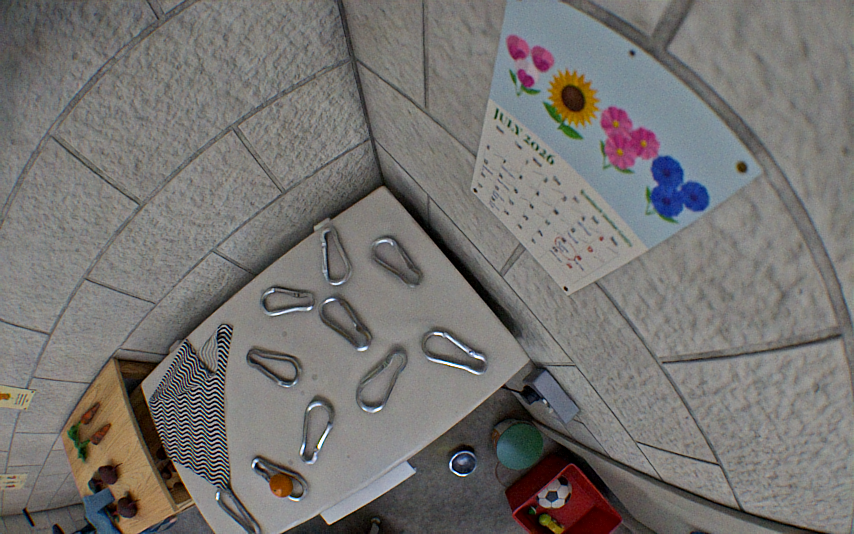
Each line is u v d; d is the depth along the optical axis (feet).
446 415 1.631
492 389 1.687
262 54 1.028
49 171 0.472
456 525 3.487
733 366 0.531
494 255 1.635
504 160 0.992
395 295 1.872
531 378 2.119
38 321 0.671
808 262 0.247
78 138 0.544
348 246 1.980
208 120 1.093
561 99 0.613
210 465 1.415
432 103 1.128
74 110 0.451
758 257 0.366
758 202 0.321
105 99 0.562
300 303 1.845
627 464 1.696
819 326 0.240
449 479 3.768
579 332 1.302
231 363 1.691
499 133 0.912
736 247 0.413
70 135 0.497
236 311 1.814
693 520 1.221
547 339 1.713
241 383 1.650
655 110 0.424
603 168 0.647
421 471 3.810
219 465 1.426
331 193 2.320
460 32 0.709
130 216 1.064
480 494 3.676
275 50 1.058
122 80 0.579
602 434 1.827
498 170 1.065
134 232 1.141
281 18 0.930
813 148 0.165
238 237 1.909
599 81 0.490
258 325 1.787
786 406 0.352
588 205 0.779
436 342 1.777
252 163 1.529
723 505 0.710
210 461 1.428
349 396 1.659
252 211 1.832
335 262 1.942
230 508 1.321
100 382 1.373
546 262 1.188
